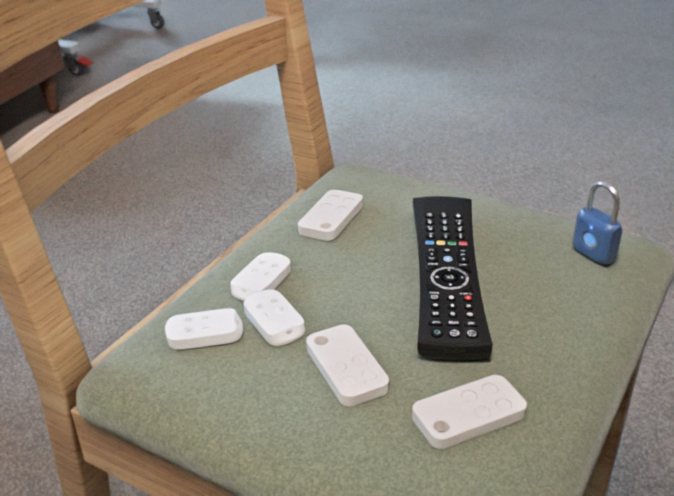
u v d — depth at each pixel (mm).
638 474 1117
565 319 672
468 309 649
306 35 862
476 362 631
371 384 598
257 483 556
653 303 706
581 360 633
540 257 745
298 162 922
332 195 828
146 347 658
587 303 689
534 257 745
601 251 722
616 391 620
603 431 592
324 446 566
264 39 827
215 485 581
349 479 543
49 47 2039
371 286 715
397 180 873
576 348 644
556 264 736
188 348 651
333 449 563
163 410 603
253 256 761
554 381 613
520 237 773
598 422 590
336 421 584
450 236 736
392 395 603
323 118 909
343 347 633
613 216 708
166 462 615
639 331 673
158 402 609
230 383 619
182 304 707
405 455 556
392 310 686
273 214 894
